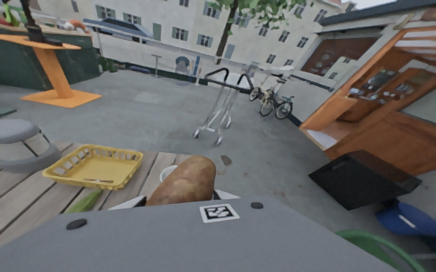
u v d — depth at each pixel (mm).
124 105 2000
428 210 1206
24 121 330
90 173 398
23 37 1386
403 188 990
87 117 1578
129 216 64
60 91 1724
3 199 305
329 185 1385
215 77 1254
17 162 332
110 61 2943
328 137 2755
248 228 54
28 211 298
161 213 67
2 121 309
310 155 1997
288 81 3521
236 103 3279
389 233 1181
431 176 1233
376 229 1185
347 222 1179
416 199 1278
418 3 1534
